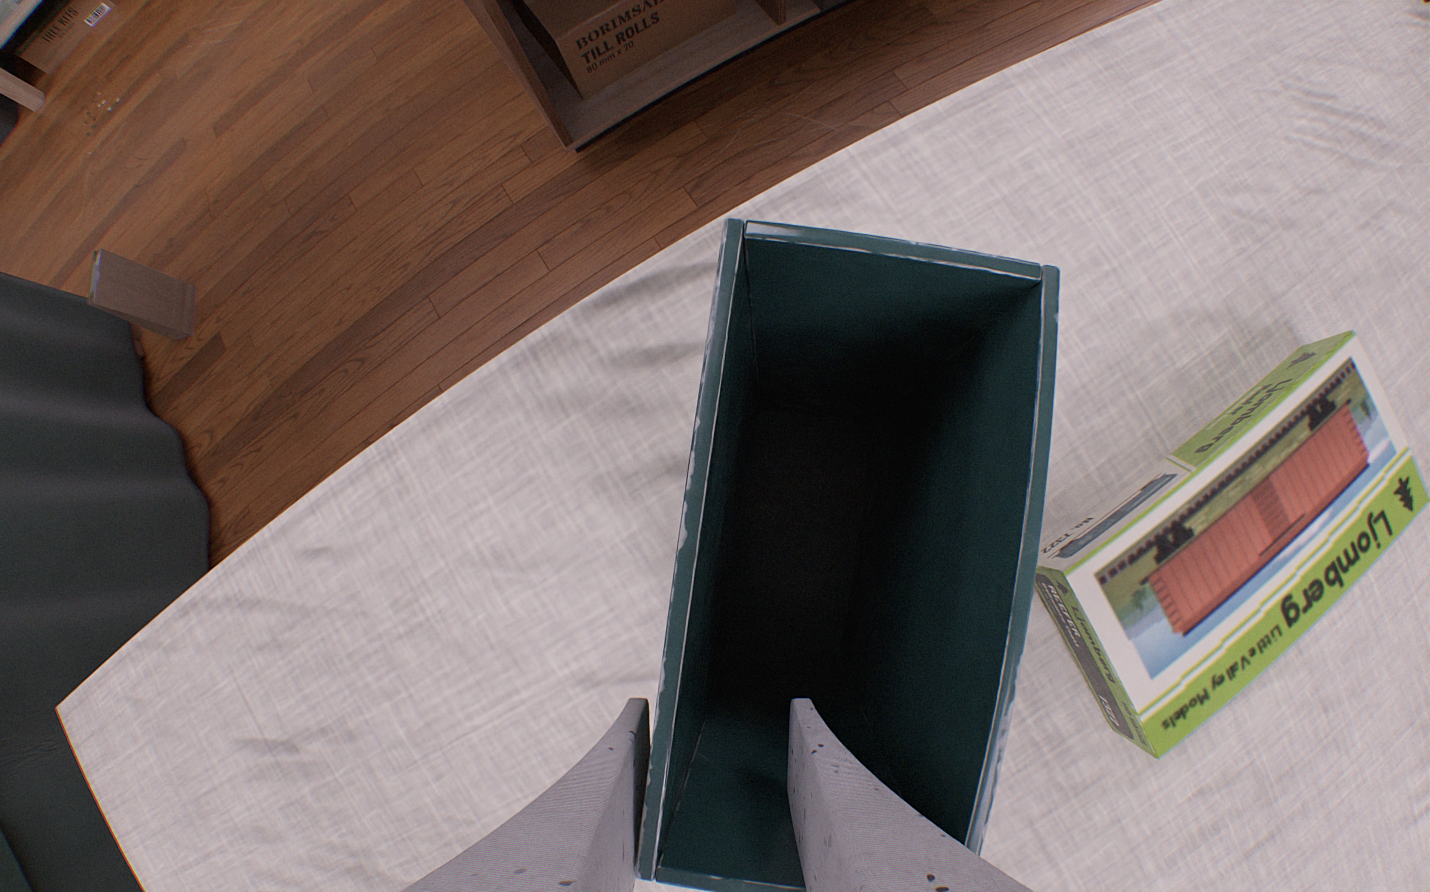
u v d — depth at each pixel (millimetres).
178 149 1281
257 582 272
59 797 581
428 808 260
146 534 986
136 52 1328
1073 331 253
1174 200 252
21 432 785
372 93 1238
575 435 264
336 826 263
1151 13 257
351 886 261
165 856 269
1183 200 252
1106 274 253
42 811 549
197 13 1314
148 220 1274
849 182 262
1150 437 248
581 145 1172
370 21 1255
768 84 1173
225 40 1294
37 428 820
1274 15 252
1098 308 252
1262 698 237
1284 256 247
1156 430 248
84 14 1301
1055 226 255
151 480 1063
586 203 1183
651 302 265
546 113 964
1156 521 208
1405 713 228
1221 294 248
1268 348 245
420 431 269
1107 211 254
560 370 266
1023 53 1143
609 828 70
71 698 279
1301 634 200
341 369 1202
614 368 265
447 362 1185
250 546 273
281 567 271
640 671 257
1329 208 245
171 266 1257
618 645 258
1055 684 245
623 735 95
